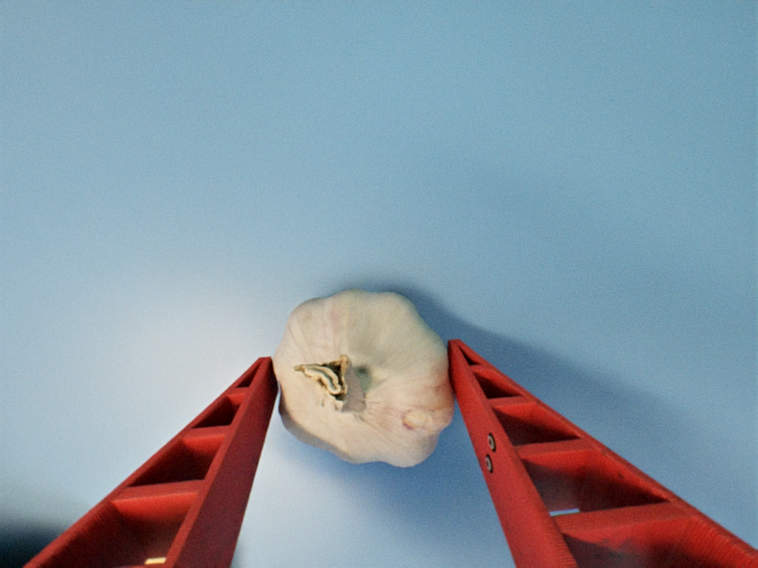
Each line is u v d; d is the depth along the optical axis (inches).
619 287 5.24
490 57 5.93
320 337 3.55
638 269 5.29
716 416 4.92
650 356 5.06
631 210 5.46
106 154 5.58
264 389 3.70
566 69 5.89
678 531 2.09
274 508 4.69
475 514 4.69
